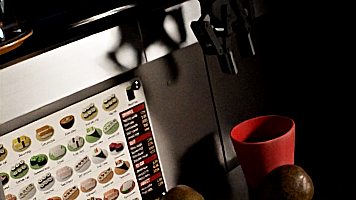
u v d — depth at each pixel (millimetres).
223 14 781
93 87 819
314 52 1139
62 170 787
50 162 773
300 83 1122
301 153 1156
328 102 1194
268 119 952
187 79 931
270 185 799
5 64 735
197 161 970
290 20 1078
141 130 867
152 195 898
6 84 719
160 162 899
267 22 1037
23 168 747
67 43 774
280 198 789
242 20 819
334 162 1240
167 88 907
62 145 782
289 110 1111
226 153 1013
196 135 961
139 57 850
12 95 727
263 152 866
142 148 873
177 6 883
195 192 813
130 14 913
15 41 733
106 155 832
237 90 1009
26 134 744
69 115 783
